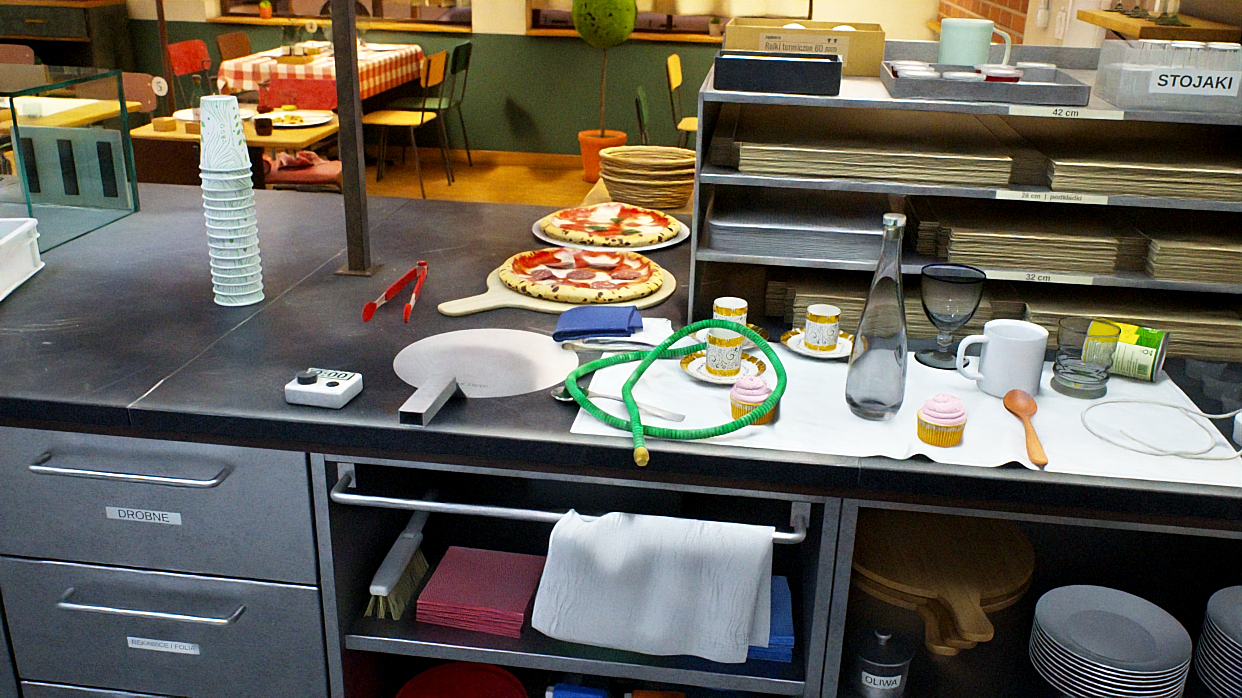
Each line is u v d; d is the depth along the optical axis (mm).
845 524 1391
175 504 1514
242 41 7043
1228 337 1681
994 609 1744
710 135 1919
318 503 1483
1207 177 1601
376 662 1731
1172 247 1640
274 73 6048
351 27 1847
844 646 1651
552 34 6963
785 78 1635
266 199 2495
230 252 1780
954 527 1907
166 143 3656
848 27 1937
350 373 1491
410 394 1496
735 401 1425
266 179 4800
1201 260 1643
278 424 1412
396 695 1776
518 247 2183
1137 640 1565
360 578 1630
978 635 1620
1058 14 3761
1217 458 1367
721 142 1747
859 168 1669
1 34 7031
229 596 1558
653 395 1512
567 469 1394
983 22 1865
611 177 2565
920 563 1796
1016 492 1312
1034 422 1461
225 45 6836
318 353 1627
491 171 7138
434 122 6574
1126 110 1579
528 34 6983
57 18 6908
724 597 1370
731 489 1394
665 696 1663
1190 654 1515
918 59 2081
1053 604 1628
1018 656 1639
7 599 1613
